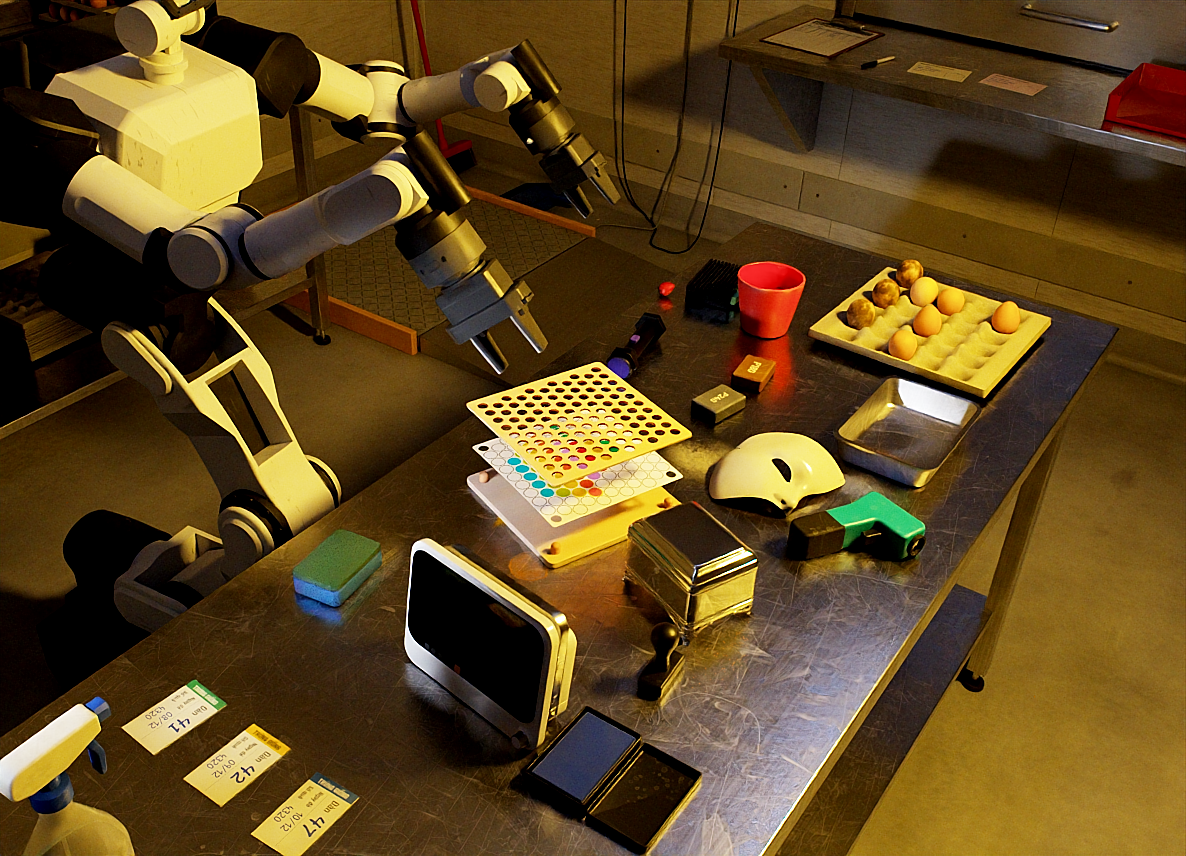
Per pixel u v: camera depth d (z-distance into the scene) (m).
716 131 4.110
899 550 1.500
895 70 3.202
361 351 3.541
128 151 1.560
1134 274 3.528
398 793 1.180
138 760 1.200
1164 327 3.555
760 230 2.323
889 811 2.237
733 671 1.337
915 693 2.188
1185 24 3.129
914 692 2.189
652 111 4.220
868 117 3.780
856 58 3.277
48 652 2.304
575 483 1.510
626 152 4.352
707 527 1.386
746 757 1.236
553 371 1.856
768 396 1.821
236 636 1.350
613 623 1.392
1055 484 3.129
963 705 2.468
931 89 3.081
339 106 1.961
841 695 1.314
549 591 1.434
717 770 1.221
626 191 4.435
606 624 1.391
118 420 3.190
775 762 1.233
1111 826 2.228
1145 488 3.131
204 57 1.705
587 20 4.203
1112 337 2.022
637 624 1.393
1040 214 3.612
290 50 1.796
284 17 4.084
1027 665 2.572
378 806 1.167
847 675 1.340
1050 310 2.093
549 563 1.464
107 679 1.288
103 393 3.294
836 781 2.012
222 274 1.451
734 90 4.002
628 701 1.293
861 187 3.893
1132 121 2.907
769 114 3.969
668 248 4.219
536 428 1.613
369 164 4.680
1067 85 3.159
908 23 3.542
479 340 1.481
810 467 1.605
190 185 1.649
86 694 1.269
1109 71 3.282
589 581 1.452
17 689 2.392
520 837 1.144
